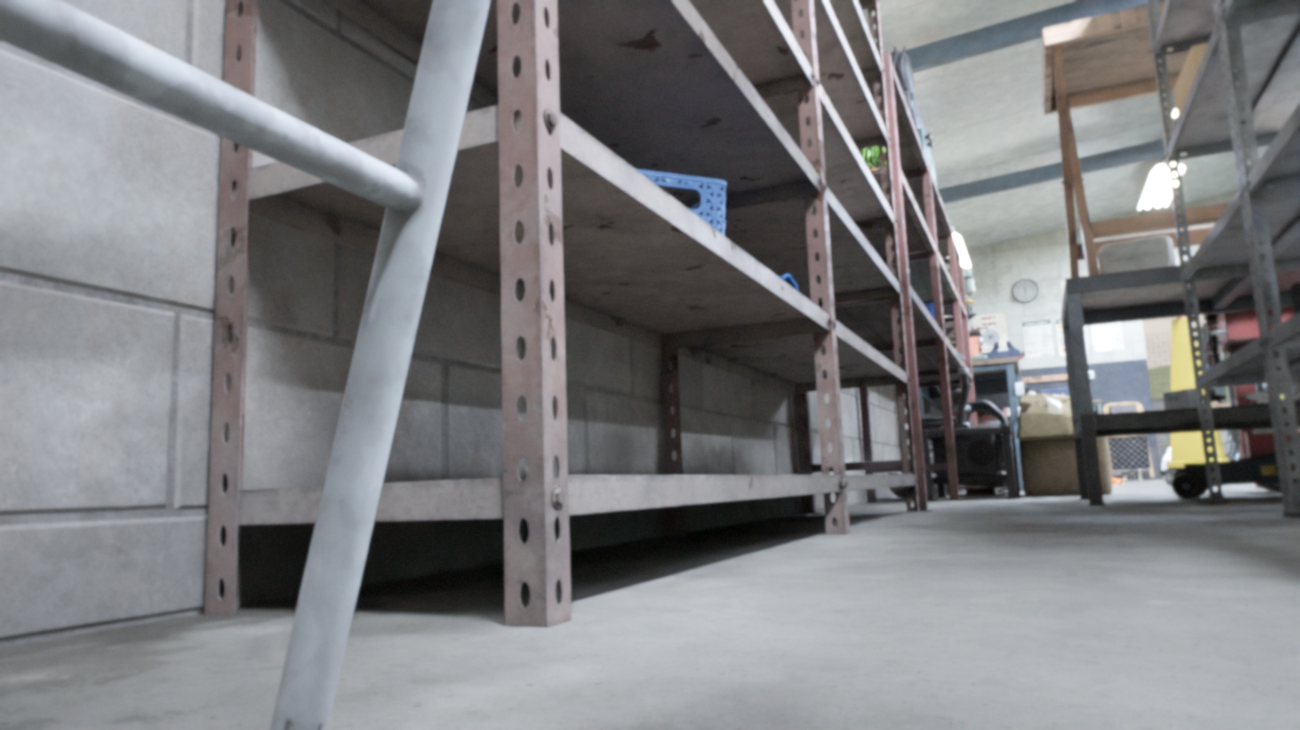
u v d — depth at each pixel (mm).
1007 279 9970
